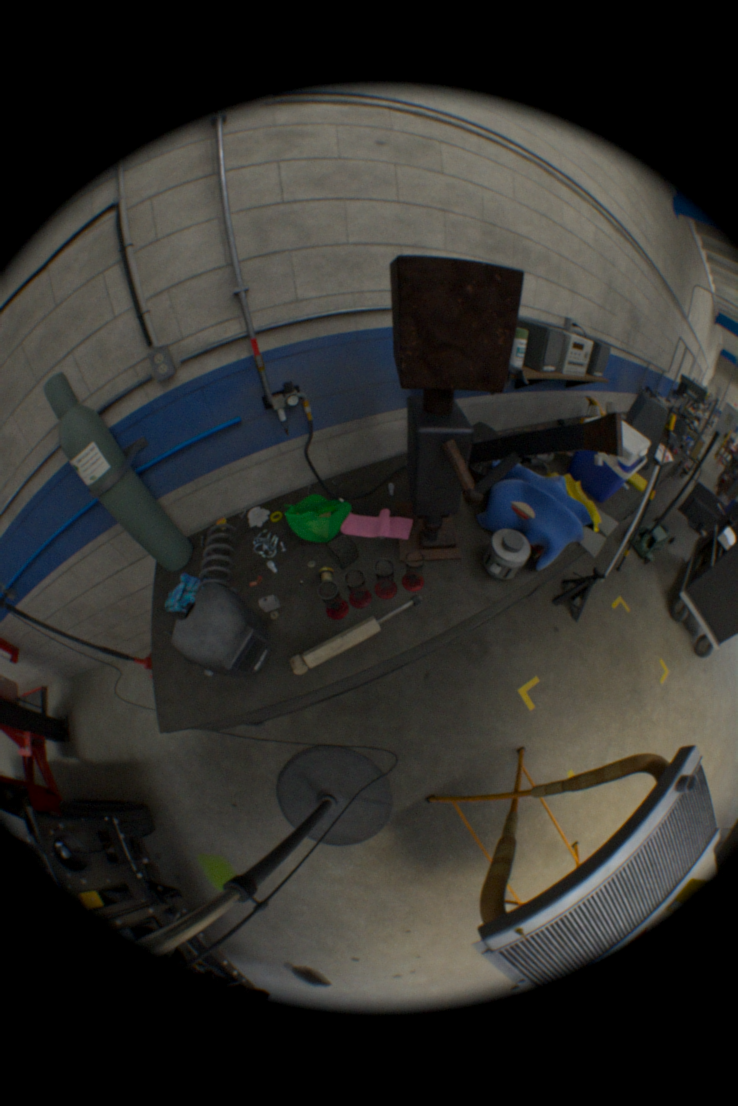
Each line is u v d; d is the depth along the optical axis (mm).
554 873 455
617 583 1619
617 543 1851
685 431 1619
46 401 301
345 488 1176
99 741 931
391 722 1262
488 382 435
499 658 1428
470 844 750
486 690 1322
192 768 1012
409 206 376
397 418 1161
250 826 826
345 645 717
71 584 813
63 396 290
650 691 1053
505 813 843
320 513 928
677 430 1596
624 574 1657
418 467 636
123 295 271
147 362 500
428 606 818
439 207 385
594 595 1590
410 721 1258
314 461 1155
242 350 658
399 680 1407
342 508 980
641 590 1542
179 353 547
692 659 1052
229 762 1081
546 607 1590
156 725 1152
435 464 627
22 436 279
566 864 475
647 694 1049
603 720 1051
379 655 733
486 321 326
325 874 655
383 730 1236
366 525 1028
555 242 500
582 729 1057
